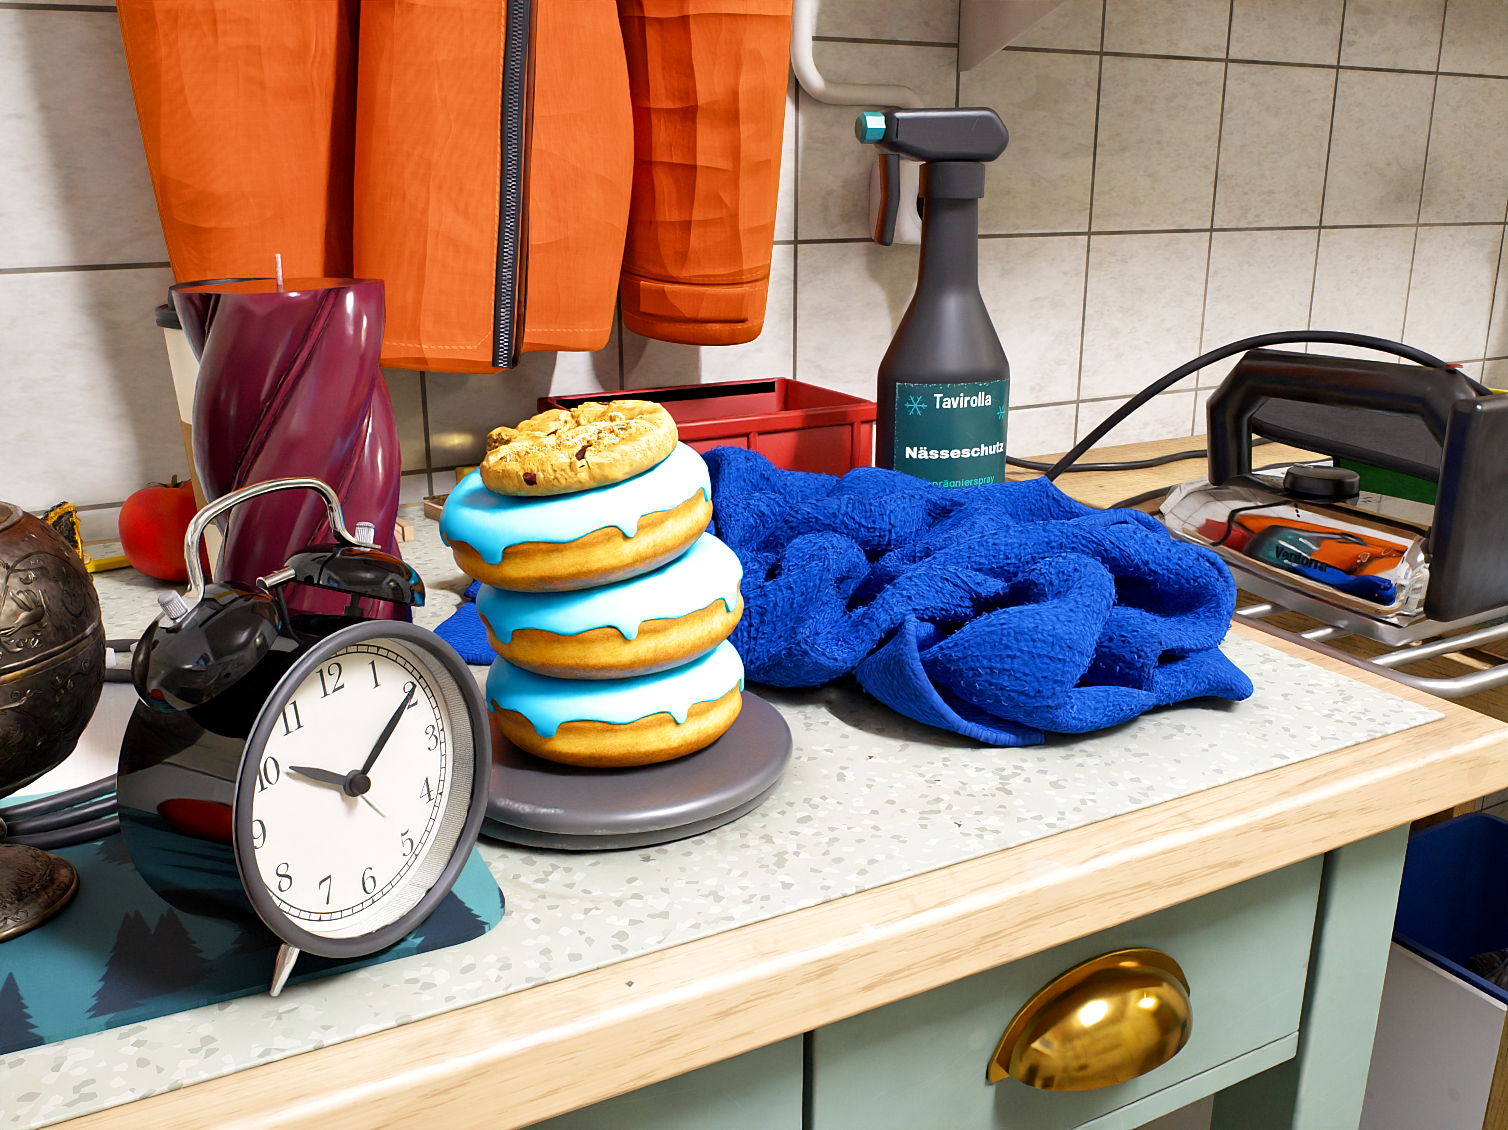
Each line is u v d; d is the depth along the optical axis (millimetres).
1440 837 1527
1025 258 1147
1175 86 1176
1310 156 1277
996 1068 504
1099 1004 505
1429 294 1413
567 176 809
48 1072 345
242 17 709
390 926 392
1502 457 653
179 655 341
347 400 440
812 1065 463
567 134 803
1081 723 532
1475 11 1335
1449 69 1338
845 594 673
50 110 781
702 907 424
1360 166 1313
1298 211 1288
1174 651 574
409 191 726
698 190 876
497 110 723
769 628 595
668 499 451
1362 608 694
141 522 728
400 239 731
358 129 741
